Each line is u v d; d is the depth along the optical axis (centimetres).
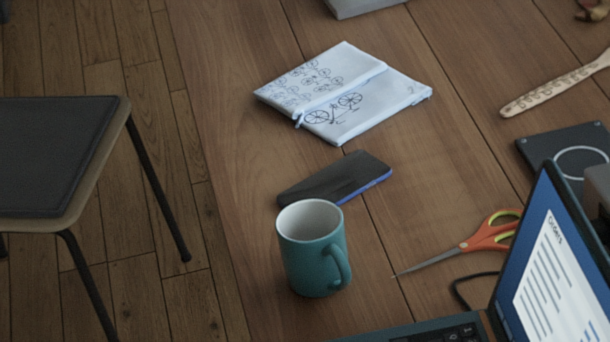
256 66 185.4
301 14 195.9
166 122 310.6
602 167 142.5
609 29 179.7
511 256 128.9
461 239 147.8
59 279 268.1
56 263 272.4
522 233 126.3
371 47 185.0
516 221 147.9
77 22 358.9
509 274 129.2
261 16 197.2
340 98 174.5
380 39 186.5
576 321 113.3
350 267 146.6
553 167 119.9
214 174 165.2
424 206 153.7
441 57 180.1
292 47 188.3
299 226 144.7
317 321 140.1
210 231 273.6
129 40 346.2
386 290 142.6
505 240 146.5
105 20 357.5
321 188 158.1
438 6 191.8
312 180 159.7
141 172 296.0
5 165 223.0
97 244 275.7
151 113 314.9
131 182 292.5
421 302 140.2
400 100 170.6
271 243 152.2
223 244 269.4
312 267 139.2
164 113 314.0
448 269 143.9
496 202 152.3
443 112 169.1
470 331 132.9
